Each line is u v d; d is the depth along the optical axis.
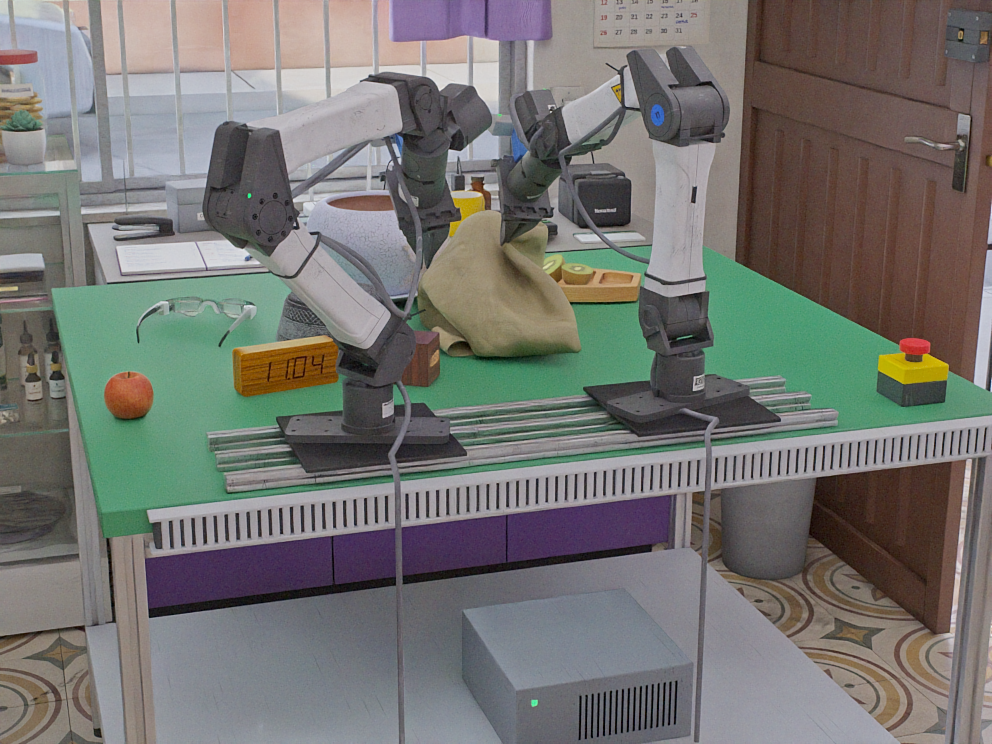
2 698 3.133
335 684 2.714
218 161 1.781
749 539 3.633
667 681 2.513
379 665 2.779
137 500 1.850
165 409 2.158
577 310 2.643
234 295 2.728
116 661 2.792
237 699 2.665
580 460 1.985
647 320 2.078
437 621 2.940
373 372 1.971
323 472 1.898
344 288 1.881
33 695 3.144
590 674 2.482
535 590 3.067
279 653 2.820
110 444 2.028
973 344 3.192
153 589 3.332
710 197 4.075
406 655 2.814
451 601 3.020
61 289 2.763
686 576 3.129
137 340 2.453
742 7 3.951
